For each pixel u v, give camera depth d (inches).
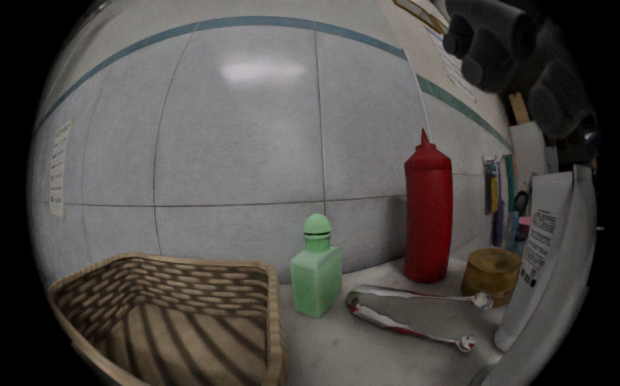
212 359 2.80
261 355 3.55
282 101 10.28
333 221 10.95
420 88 14.93
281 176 10.13
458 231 16.06
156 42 6.81
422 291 6.75
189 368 2.00
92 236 4.85
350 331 5.02
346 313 6.25
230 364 2.83
